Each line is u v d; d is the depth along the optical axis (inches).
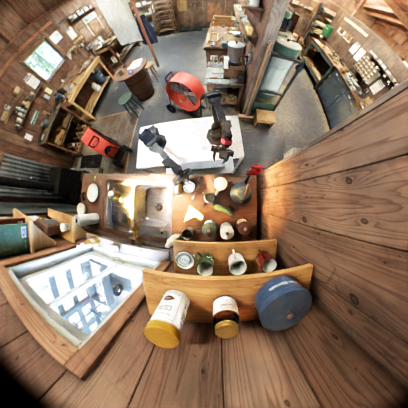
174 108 74.77
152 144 26.15
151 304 9.32
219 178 33.40
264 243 21.85
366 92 51.94
